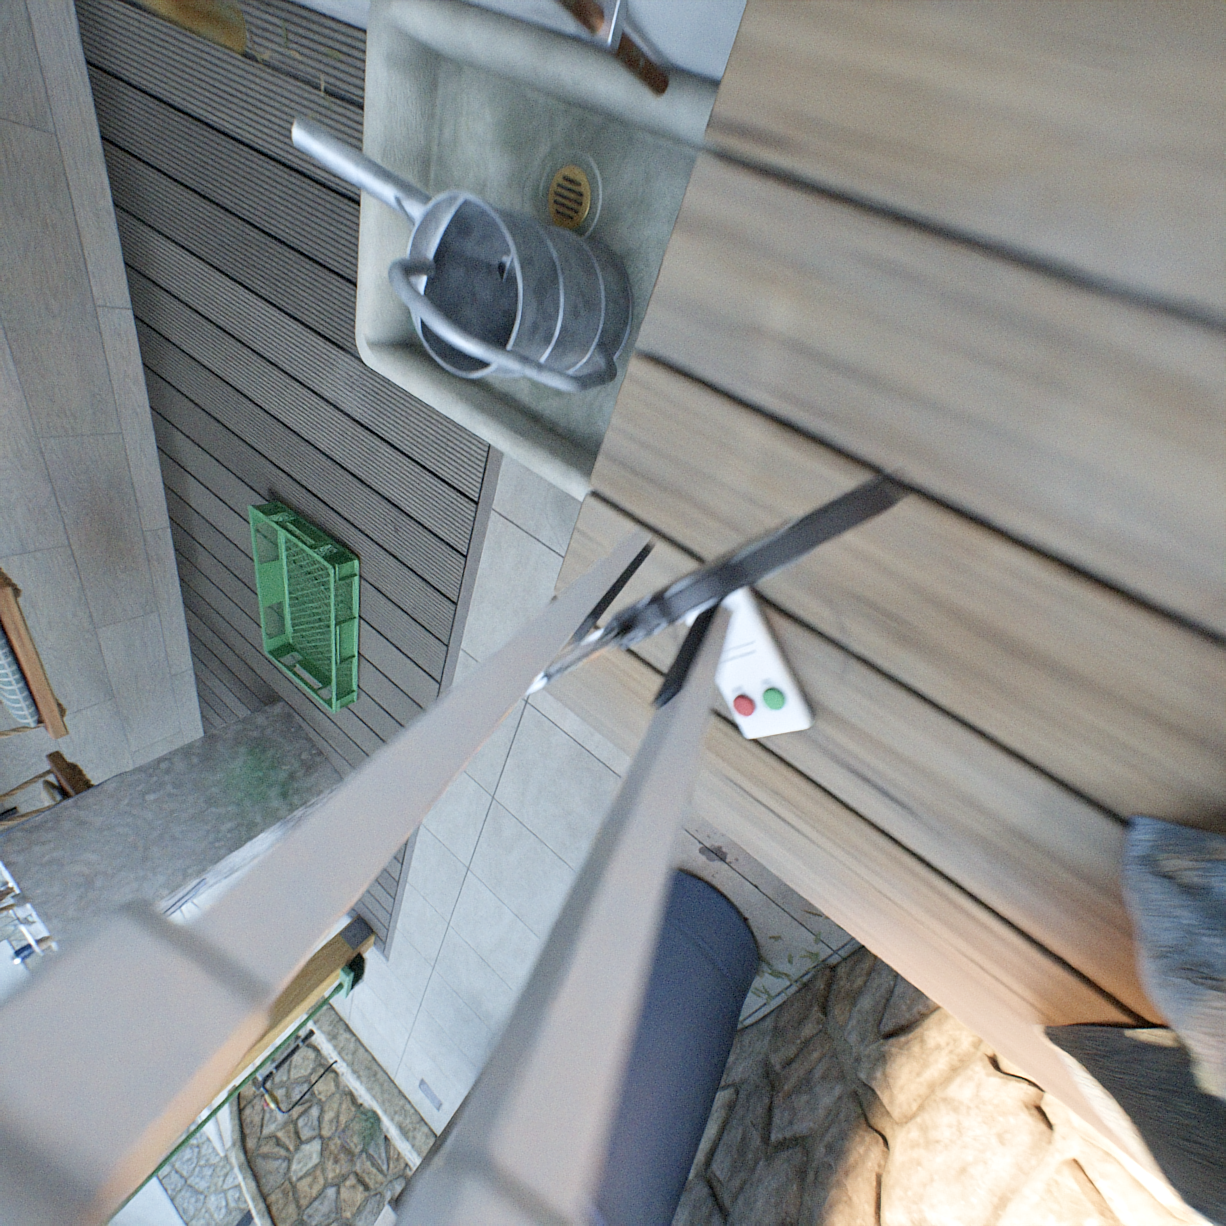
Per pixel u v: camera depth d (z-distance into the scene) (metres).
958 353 0.197
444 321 0.421
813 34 0.189
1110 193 0.166
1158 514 0.184
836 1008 1.011
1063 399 0.187
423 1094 3.100
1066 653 0.212
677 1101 0.918
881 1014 0.879
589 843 1.454
